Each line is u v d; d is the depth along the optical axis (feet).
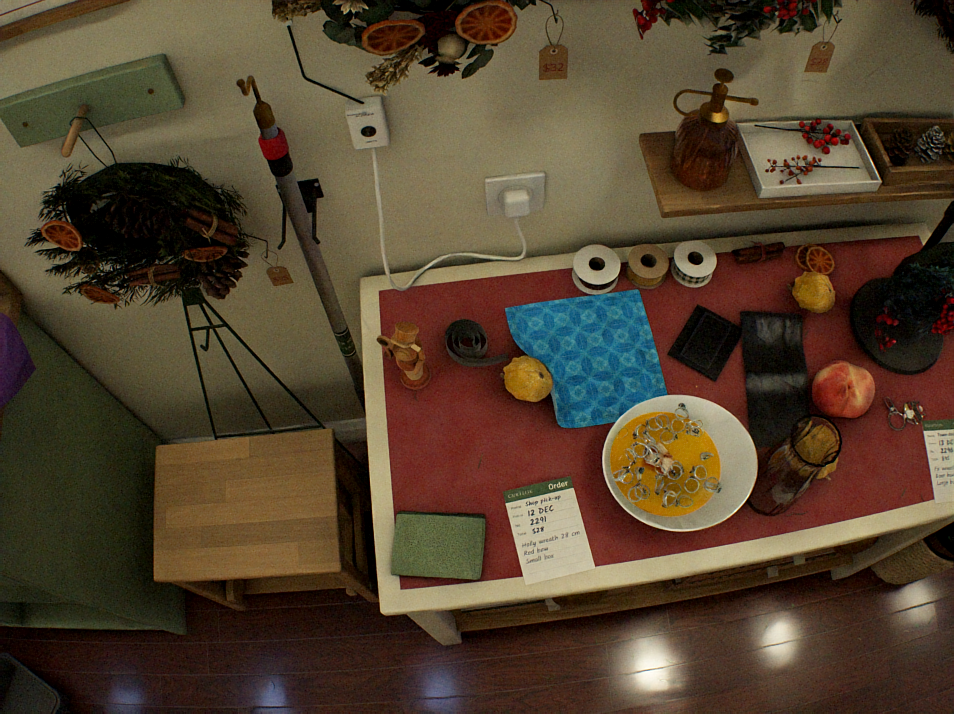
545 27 2.548
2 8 2.164
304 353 4.842
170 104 2.741
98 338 4.349
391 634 5.490
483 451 3.565
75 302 3.965
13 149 2.831
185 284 3.601
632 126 3.288
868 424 3.525
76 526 4.140
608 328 3.814
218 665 5.391
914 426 3.504
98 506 4.478
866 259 3.949
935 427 3.492
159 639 5.481
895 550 4.548
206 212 3.019
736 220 4.029
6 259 3.501
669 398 3.410
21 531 3.513
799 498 3.385
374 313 3.912
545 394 3.537
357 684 5.322
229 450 4.586
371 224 3.732
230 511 4.412
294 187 3.155
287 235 3.720
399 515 3.383
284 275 3.753
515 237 3.975
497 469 3.524
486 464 3.537
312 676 5.353
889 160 3.094
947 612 5.262
